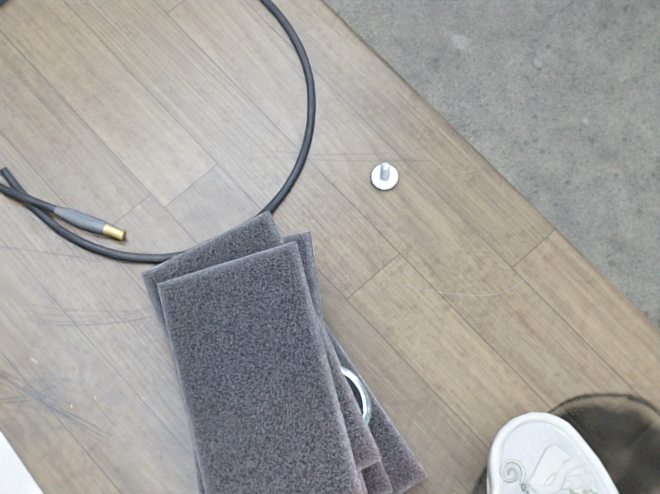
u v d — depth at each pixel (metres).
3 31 0.908
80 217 0.856
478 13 1.941
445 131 0.881
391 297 0.846
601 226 1.838
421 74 1.913
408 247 0.856
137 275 0.853
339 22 0.907
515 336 0.837
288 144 0.879
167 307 0.785
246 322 0.774
